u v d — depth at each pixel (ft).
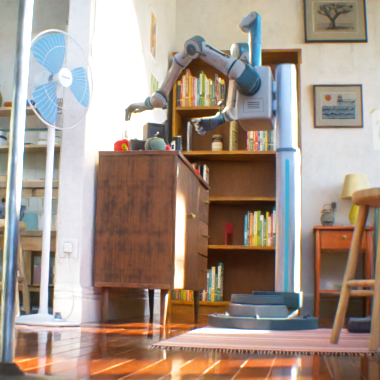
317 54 17.774
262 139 16.964
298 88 16.767
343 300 7.200
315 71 17.733
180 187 11.426
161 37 17.004
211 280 16.844
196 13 18.780
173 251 10.988
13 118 3.361
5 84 19.999
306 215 17.332
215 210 17.853
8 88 19.956
